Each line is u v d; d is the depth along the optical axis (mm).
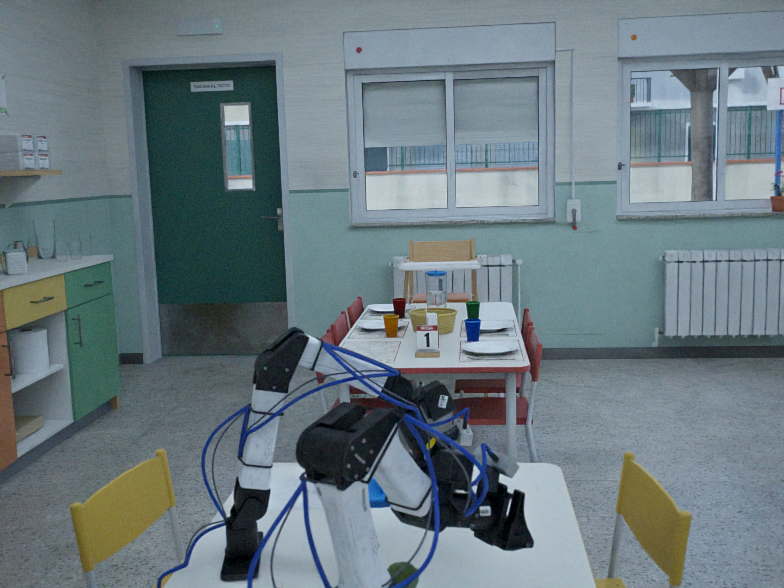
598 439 4379
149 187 6460
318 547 1820
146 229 6418
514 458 3488
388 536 1863
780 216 5906
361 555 1255
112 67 6168
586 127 5936
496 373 3453
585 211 6016
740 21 5758
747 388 5255
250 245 6476
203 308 6576
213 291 6551
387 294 6222
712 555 3075
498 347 3692
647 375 5639
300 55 6039
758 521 3348
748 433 4406
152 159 6450
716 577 2914
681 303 5920
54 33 5531
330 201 6164
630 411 4847
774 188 5892
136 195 6277
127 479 2124
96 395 4892
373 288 6225
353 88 6132
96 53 6144
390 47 5981
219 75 6318
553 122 6043
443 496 1391
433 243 5491
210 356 6633
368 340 3973
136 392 5611
